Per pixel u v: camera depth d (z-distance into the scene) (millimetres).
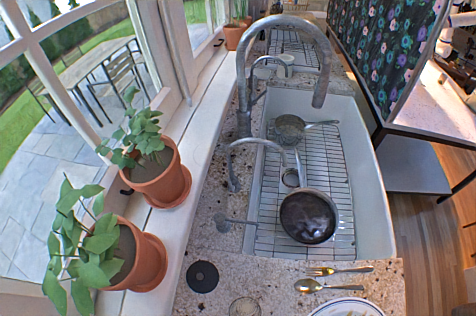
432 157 1485
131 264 194
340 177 859
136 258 183
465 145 783
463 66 1956
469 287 851
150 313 216
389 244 483
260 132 759
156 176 275
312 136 1018
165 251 265
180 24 387
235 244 470
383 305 348
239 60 448
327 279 408
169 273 259
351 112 917
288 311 366
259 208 774
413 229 1302
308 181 876
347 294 380
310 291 389
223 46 775
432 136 791
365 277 401
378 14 757
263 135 970
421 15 448
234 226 500
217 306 374
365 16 922
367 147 726
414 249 1196
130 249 206
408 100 924
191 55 483
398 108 719
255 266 435
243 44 412
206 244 468
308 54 1081
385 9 684
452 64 1779
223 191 564
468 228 1211
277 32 1439
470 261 1012
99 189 173
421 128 777
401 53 618
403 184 1319
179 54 422
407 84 615
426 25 432
